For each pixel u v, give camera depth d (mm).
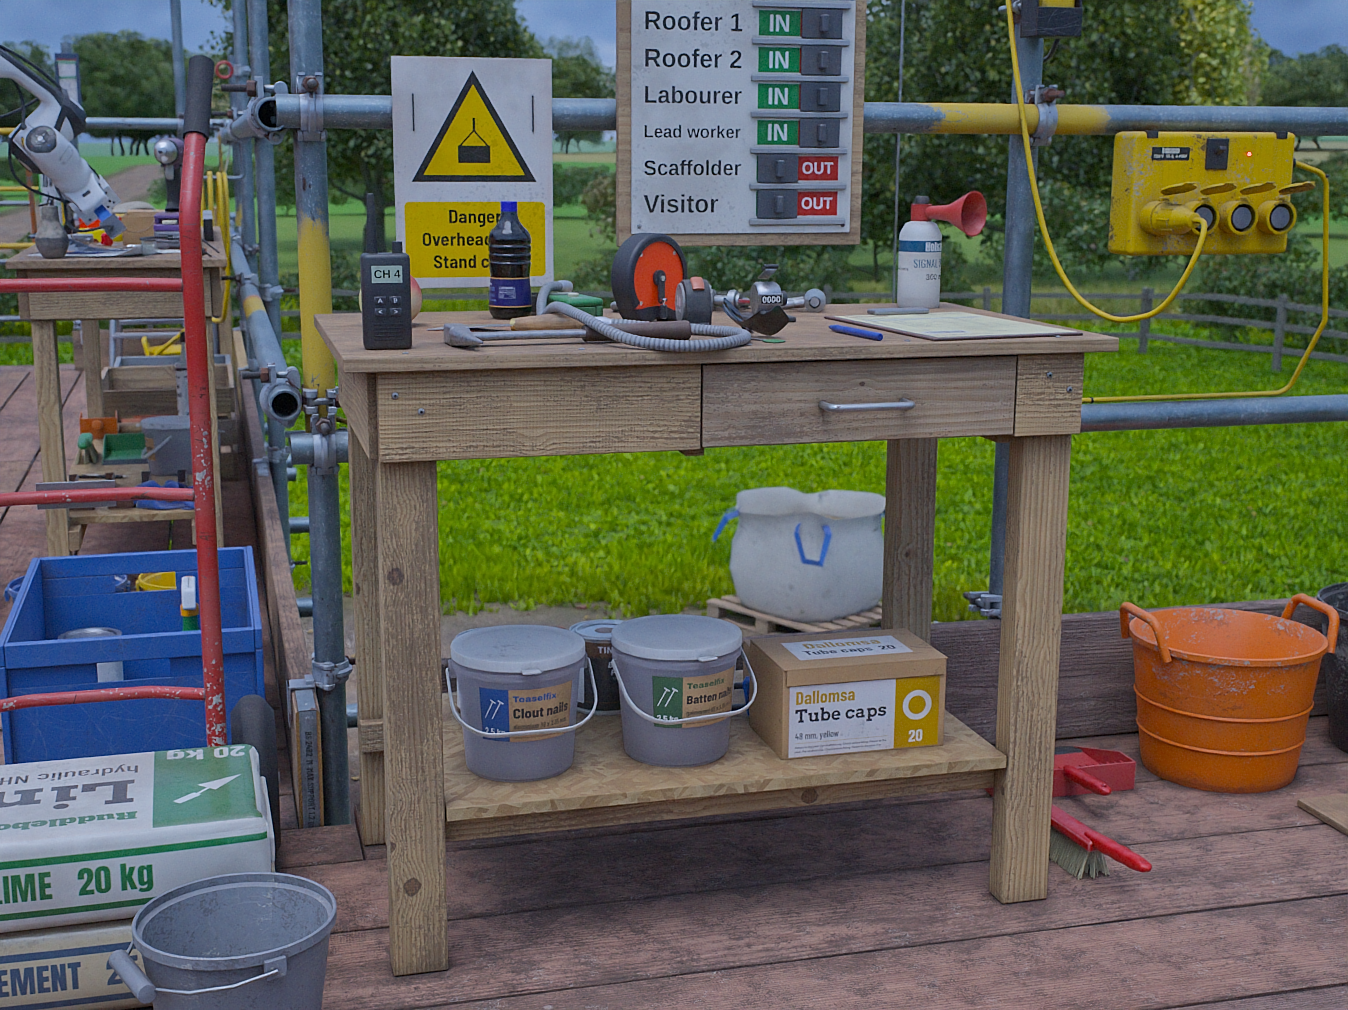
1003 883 2385
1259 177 2833
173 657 2706
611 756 2335
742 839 2613
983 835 2634
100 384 5105
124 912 2033
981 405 2201
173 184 4052
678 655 2240
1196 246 2648
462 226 2574
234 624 3306
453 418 2024
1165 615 3022
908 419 2178
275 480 4692
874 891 2432
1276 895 2430
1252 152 2820
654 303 2355
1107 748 3022
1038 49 2827
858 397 2154
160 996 1867
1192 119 2863
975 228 2570
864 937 2290
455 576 13921
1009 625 2324
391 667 2088
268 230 4552
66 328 33519
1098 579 14208
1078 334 2242
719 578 14322
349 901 2390
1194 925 2333
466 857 2541
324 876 2472
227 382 5887
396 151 2526
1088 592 13912
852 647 2399
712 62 2607
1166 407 2969
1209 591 13848
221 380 5910
